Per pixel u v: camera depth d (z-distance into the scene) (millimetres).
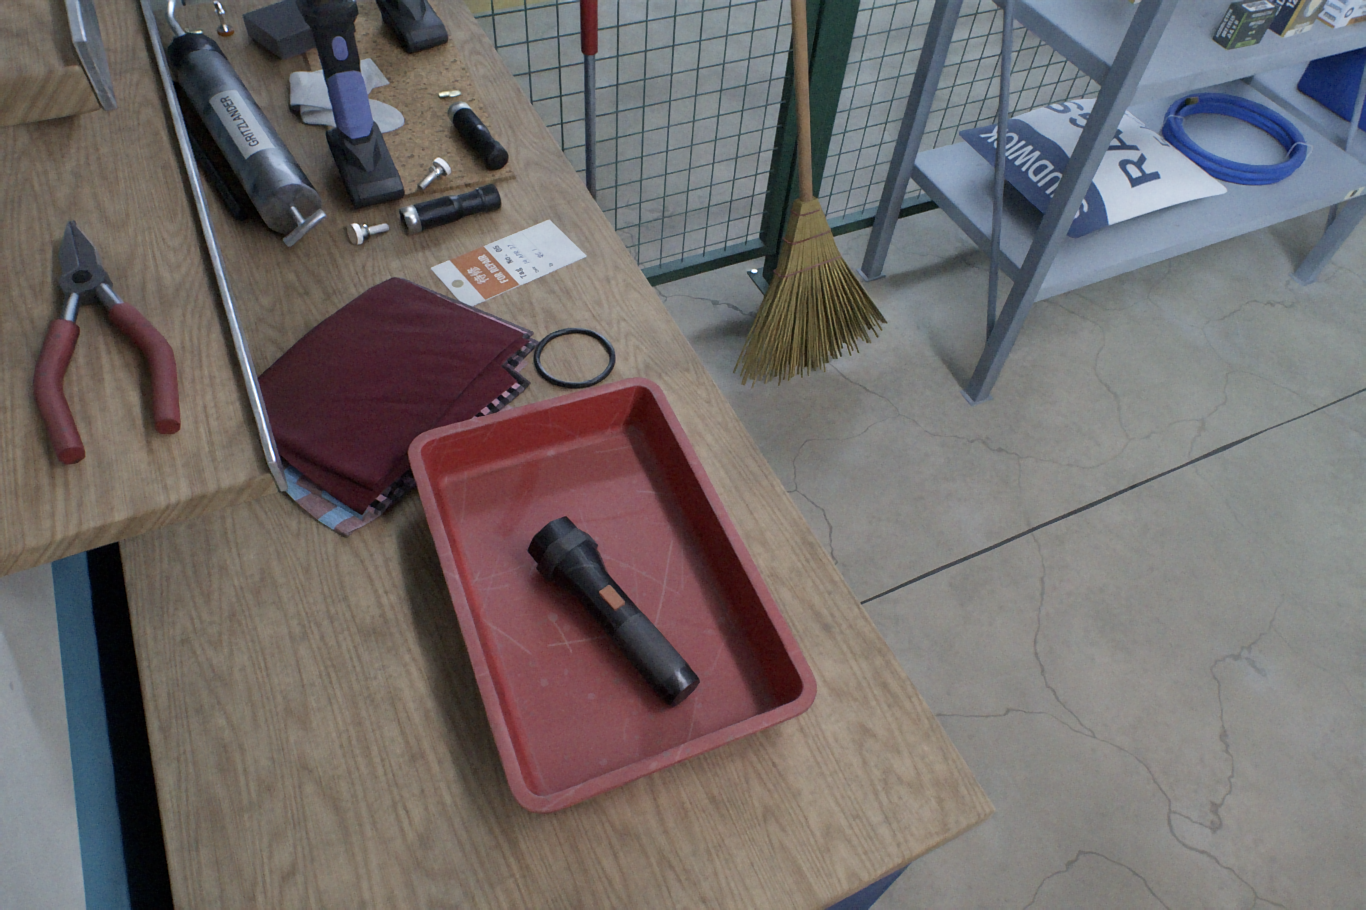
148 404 455
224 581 666
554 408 729
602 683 636
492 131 1010
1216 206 1912
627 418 768
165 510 422
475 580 677
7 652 398
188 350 478
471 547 694
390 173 912
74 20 278
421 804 581
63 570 676
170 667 624
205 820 567
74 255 498
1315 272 2228
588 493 731
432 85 1056
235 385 466
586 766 601
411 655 641
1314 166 2026
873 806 600
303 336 778
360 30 1116
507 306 855
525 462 745
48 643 445
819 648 665
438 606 665
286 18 1074
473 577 678
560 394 794
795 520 731
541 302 861
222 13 1081
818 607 685
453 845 568
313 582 670
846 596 693
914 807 601
